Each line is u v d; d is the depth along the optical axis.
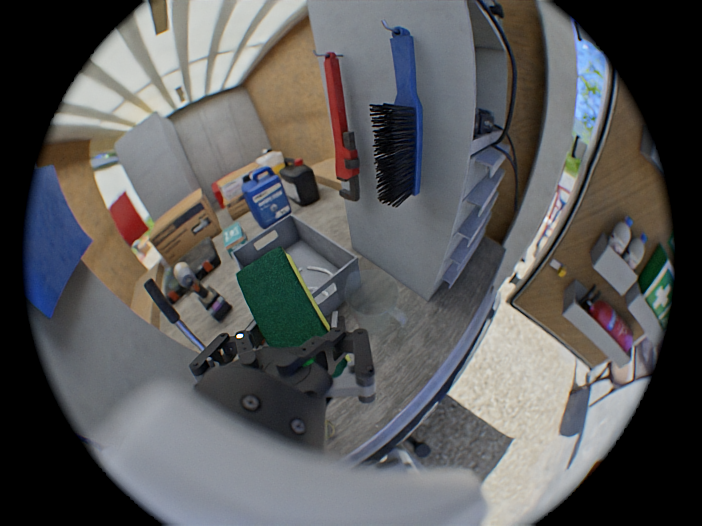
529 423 0.466
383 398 0.346
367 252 0.624
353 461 0.358
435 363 0.381
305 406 0.065
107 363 0.082
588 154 0.141
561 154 0.238
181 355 0.328
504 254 0.564
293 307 0.172
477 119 0.236
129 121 0.453
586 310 0.244
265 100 1.429
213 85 0.992
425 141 0.249
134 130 0.471
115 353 0.114
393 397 0.344
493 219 0.681
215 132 1.569
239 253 0.595
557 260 0.365
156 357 0.228
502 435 0.505
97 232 0.375
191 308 0.594
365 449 0.389
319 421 0.065
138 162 0.624
